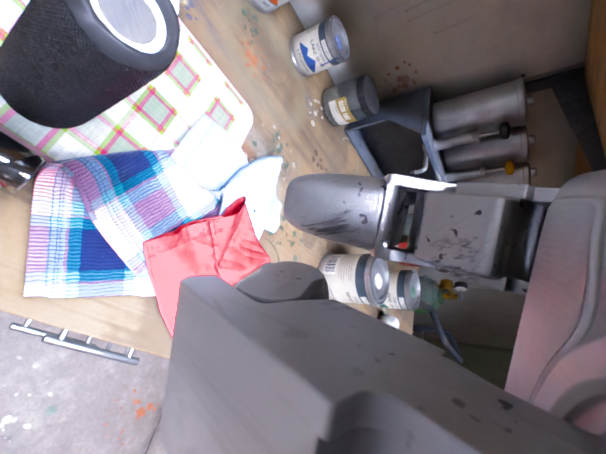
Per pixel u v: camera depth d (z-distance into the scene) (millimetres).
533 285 58
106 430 1117
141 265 366
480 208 75
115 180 336
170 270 394
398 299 816
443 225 83
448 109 706
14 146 258
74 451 1037
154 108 396
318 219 98
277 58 620
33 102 255
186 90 437
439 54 690
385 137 909
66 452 1019
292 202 102
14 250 282
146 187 372
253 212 511
